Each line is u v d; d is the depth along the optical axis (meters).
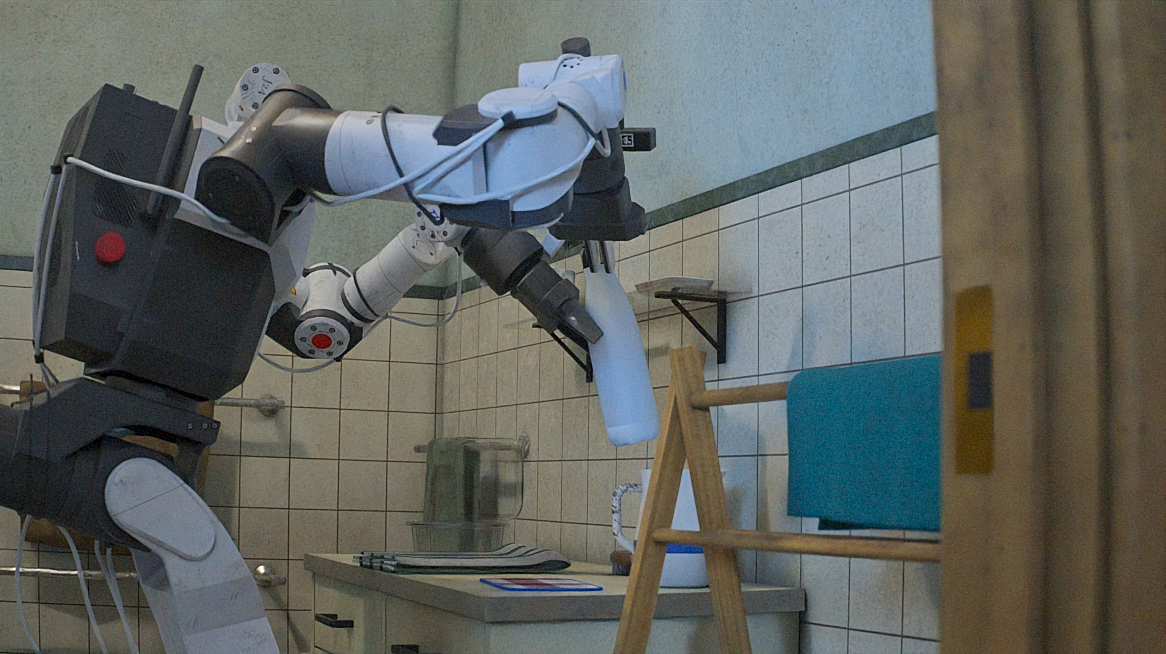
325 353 1.941
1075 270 0.603
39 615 2.649
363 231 3.045
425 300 3.084
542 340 2.581
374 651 1.998
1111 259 0.590
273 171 1.406
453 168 1.351
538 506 2.551
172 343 1.511
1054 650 0.595
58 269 1.630
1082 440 0.592
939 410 1.098
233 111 1.709
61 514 1.480
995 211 0.637
